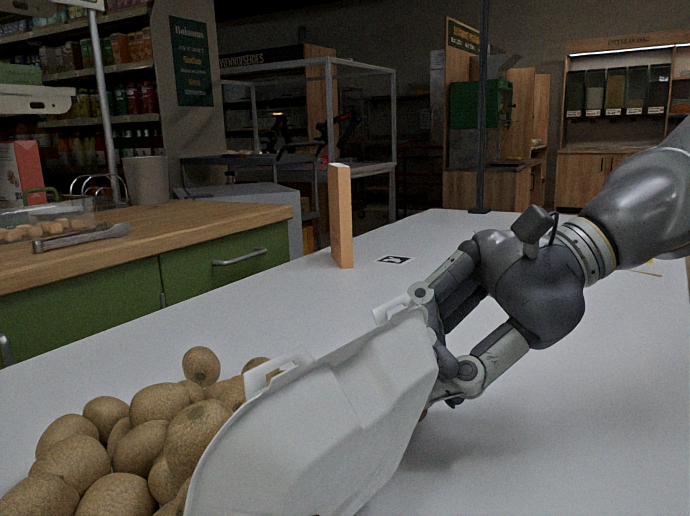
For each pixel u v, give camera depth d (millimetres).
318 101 5375
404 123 7687
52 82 4003
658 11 5882
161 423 403
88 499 315
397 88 7622
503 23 6715
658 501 396
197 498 227
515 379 593
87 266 864
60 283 848
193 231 1058
